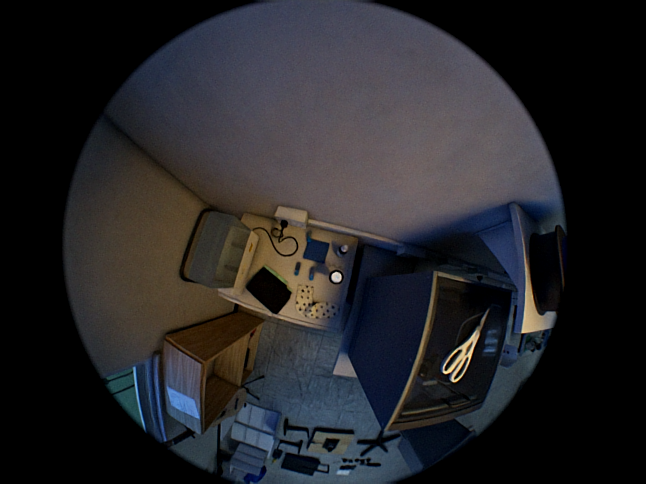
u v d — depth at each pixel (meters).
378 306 0.490
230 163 0.355
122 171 0.244
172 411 0.355
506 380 0.885
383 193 0.344
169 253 0.545
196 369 0.448
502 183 0.156
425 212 0.355
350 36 0.072
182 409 0.370
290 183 0.407
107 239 0.243
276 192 0.473
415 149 0.198
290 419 1.053
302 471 0.711
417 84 0.102
